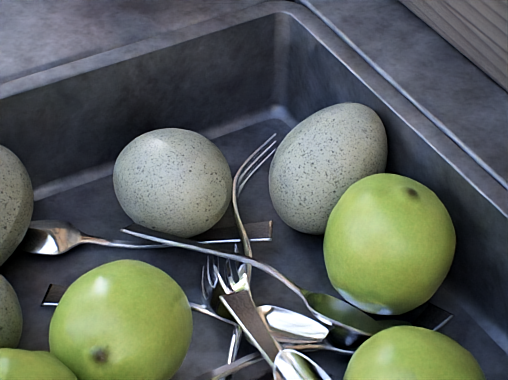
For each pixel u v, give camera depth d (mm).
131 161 701
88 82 729
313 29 755
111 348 596
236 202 715
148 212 694
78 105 735
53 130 736
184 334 619
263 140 794
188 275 708
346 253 651
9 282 703
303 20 762
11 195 678
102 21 758
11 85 712
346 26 757
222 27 756
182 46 748
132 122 763
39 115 725
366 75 723
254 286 702
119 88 743
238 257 679
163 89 760
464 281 694
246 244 698
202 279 692
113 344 595
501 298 667
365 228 644
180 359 621
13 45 739
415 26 757
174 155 690
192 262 715
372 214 644
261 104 808
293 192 698
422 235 642
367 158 691
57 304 687
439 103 703
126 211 712
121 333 595
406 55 736
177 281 704
